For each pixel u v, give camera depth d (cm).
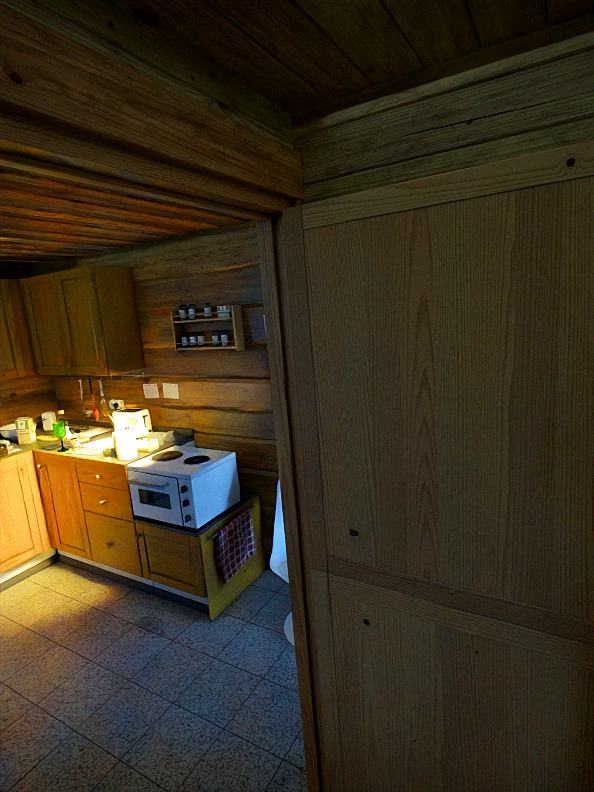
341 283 110.6
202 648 244.0
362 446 116.5
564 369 89.1
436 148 105.9
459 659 114.0
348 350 113.2
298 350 120.7
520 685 106.9
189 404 318.9
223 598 273.2
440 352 101.2
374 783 137.6
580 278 84.8
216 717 201.7
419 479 110.0
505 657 107.4
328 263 111.4
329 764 145.8
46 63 62.6
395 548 117.4
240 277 275.8
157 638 254.5
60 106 64.5
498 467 99.6
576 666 99.2
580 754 102.6
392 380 108.6
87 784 176.9
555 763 106.1
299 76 102.7
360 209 104.1
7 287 330.4
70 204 194.9
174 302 306.7
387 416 111.2
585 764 102.4
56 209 204.1
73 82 66.1
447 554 110.0
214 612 266.3
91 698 217.4
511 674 107.5
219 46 88.6
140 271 316.8
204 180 93.8
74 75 66.2
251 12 79.3
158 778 177.0
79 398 382.2
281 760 180.1
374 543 120.5
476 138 101.5
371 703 131.9
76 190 175.3
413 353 104.6
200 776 176.5
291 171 119.1
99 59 69.7
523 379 93.4
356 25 85.5
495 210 90.0
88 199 192.0
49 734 200.0
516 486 98.3
